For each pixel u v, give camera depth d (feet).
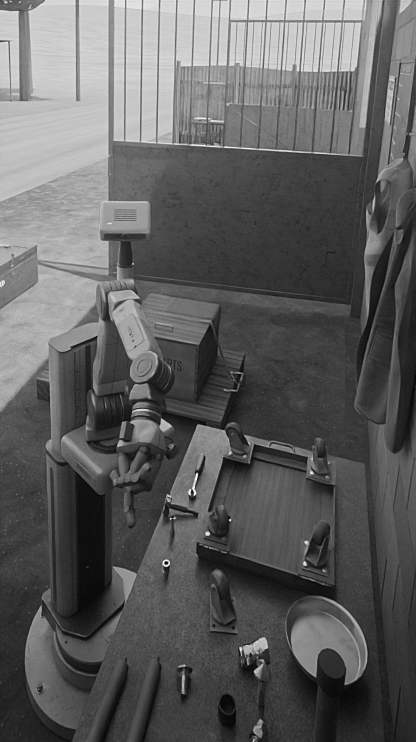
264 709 3.022
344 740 2.913
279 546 3.943
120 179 14.369
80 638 5.438
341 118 25.935
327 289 13.749
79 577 5.583
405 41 9.368
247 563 3.736
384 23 11.830
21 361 11.134
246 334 12.530
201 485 4.549
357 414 9.710
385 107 12.209
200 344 9.088
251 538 4.001
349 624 3.386
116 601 5.766
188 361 9.108
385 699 5.429
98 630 5.529
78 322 12.866
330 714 1.954
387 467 6.742
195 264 14.422
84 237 18.987
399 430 5.400
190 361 9.095
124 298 4.066
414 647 4.518
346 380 10.756
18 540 7.010
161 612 3.502
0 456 8.464
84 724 2.936
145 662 3.221
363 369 5.991
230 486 4.486
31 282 14.701
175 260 14.528
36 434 8.984
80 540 5.490
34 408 9.651
